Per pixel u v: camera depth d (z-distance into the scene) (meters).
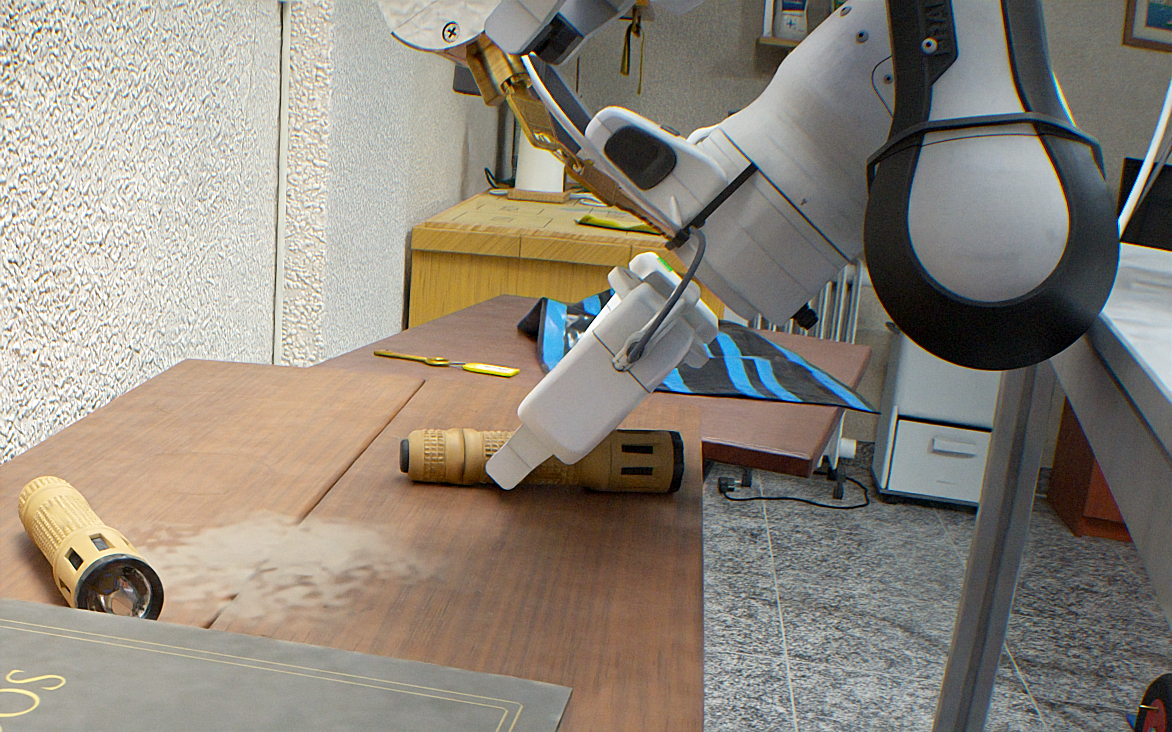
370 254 1.461
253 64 1.137
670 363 0.603
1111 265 0.487
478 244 1.814
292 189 1.260
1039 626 2.815
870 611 2.853
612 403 0.611
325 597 0.582
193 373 0.972
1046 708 2.433
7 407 0.804
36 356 0.830
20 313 0.800
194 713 0.405
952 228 0.496
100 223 0.889
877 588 2.985
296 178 1.255
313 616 0.563
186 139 1.015
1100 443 0.527
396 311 1.638
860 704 2.428
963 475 3.476
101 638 0.453
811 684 2.502
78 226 0.857
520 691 0.422
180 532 0.656
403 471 0.734
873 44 0.566
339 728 0.398
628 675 0.518
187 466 0.757
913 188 0.506
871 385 3.835
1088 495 3.357
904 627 2.777
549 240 1.786
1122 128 3.341
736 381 1.149
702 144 0.635
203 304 1.110
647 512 0.703
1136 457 0.443
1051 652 2.683
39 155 0.789
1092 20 3.254
